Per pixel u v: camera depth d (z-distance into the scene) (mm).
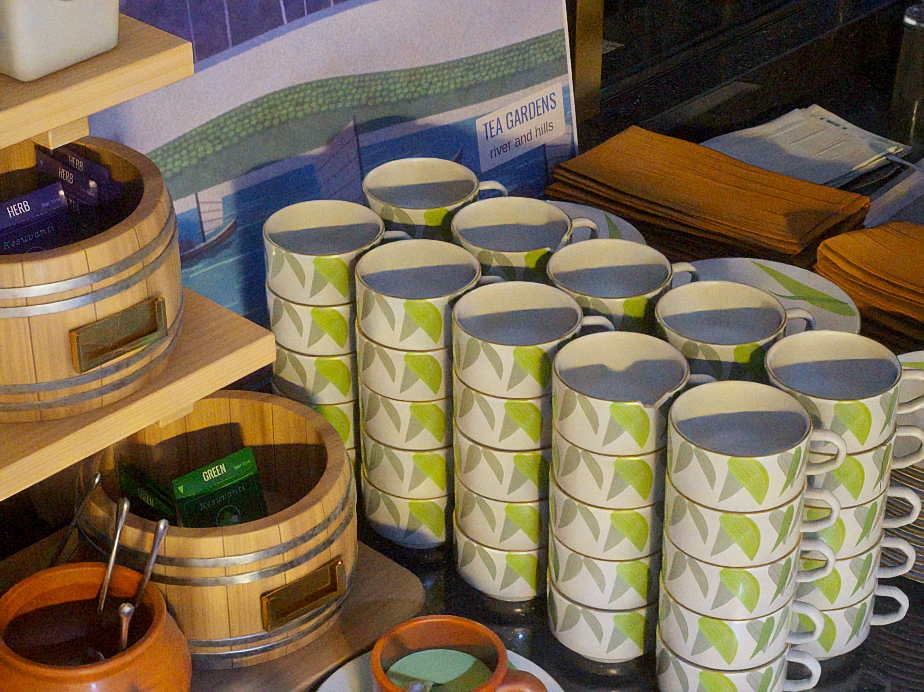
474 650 1329
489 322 1418
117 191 1272
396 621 1415
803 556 1349
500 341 1421
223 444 1477
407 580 1454
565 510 1345
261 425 1464
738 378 1355
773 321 1394
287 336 1489
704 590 1288
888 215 1959
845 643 1389
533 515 1410
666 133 2042
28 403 1222
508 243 1533
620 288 1475
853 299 1679
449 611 1455
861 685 1387
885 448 1317
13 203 1257
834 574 1353
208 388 1296
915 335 1638
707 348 1343
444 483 1474
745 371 1353
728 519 1254
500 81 1835
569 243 1476
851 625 1382
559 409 1315
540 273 1463
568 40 1889
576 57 1964
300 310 1470
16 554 1481
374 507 1500
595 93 2007
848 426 1293
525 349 1341
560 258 1451
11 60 1125
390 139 1751
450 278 1467
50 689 1227
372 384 1443
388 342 1415
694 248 1806
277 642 1368
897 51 2308
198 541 1316
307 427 1435
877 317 1661
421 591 1444
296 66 1656
